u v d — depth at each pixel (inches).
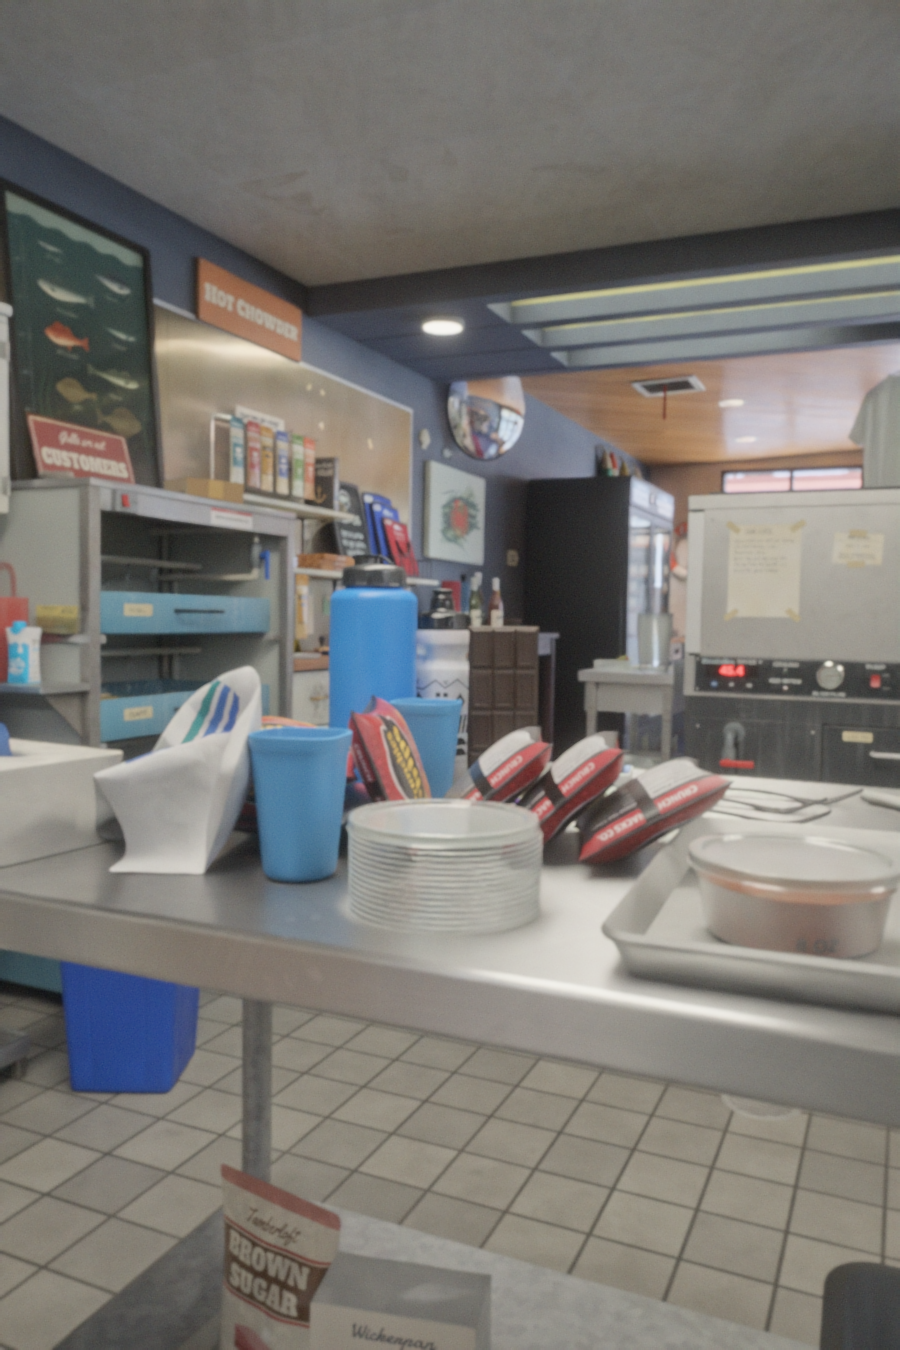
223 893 25.82
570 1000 19.67
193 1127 82.29
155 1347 44.07
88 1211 70.54
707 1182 75.55
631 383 258.70
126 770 28.45
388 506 196.21
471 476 233.18
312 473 166.16
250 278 156.15
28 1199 71.85
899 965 20.86
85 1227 68.70
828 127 112.77
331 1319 34.65
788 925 20.96
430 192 131.93
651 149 118.79
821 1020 18.25
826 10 91.25
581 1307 47.11
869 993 18.52
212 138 117.97
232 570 134.83
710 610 117.76
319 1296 35.01
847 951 21.05
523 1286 48.52
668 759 120.71
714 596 117.51
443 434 221.89
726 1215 71.40
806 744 114.19
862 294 153.96
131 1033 87.00
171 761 28.93
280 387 164.46
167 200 135.98
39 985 106.19
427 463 214.02
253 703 28.56
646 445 347.65
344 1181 74.83
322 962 21.92
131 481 127.93
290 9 92.52
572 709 267.40
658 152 119.52
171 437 140.89
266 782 26.53
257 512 123.48
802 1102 17.99
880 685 110.48
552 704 246.31
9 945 25.70
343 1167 76.73
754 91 105.40
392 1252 50.94
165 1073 87.48
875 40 95.80
